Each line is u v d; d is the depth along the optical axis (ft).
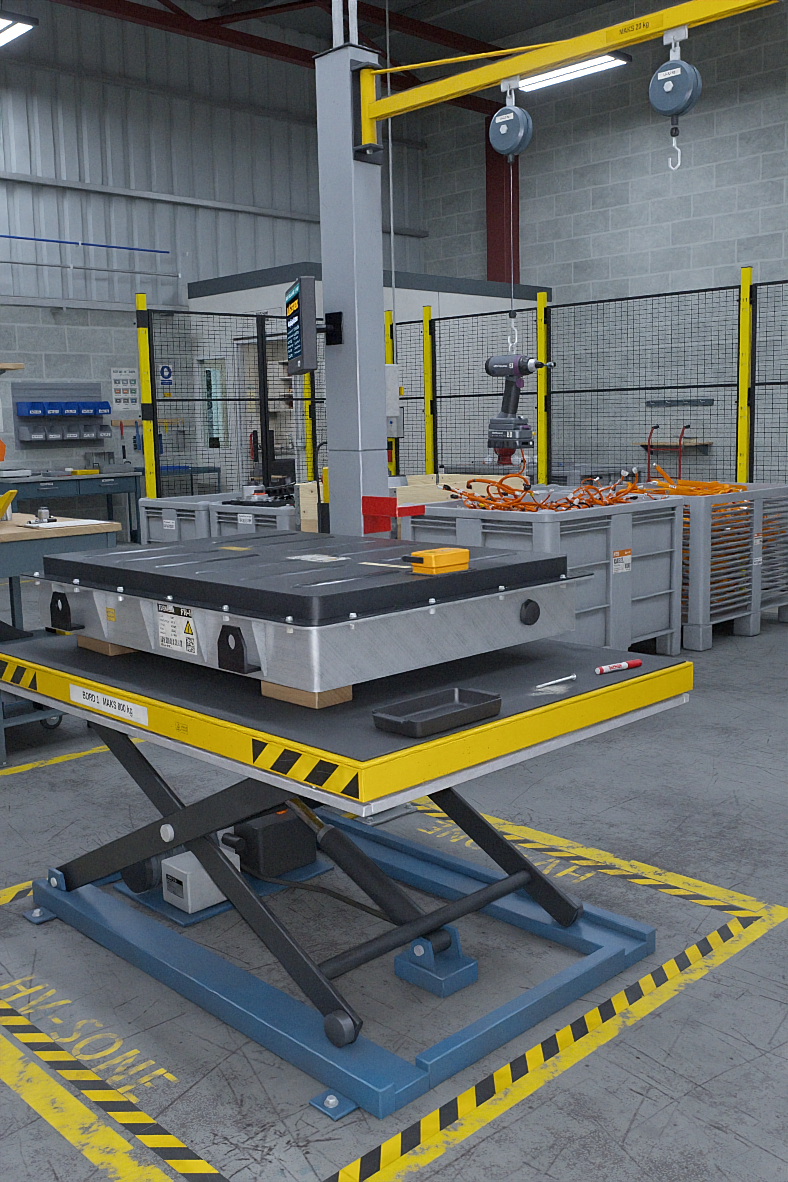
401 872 10.303
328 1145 6.567
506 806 12.270
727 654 19.722
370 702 7.502
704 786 12.770
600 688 7.789
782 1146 6.453
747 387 23.316
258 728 6.924
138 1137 6.669
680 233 37.293
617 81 38.312
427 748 6.538
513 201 41.716
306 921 9.547
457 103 39.704
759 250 35.372
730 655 19.635
